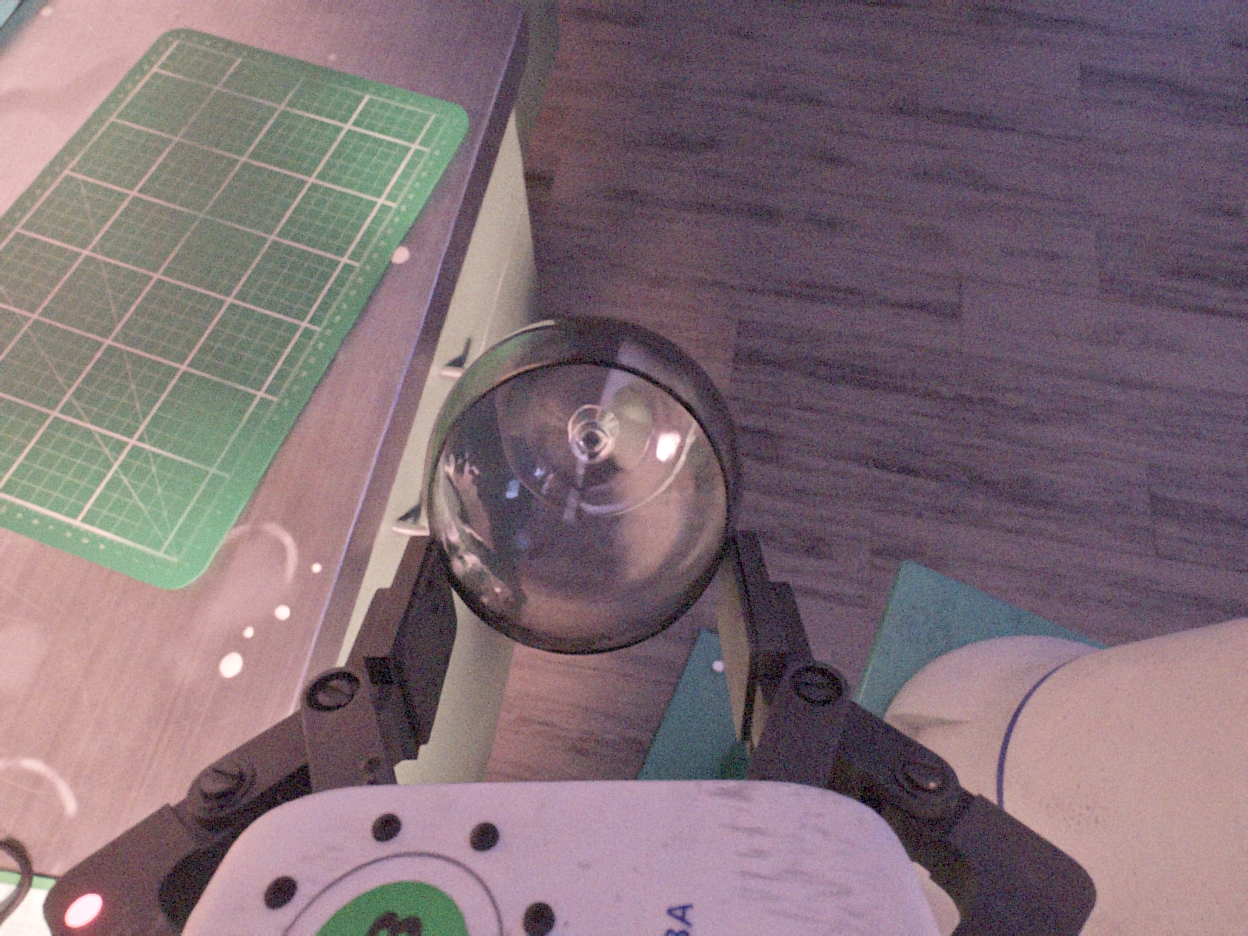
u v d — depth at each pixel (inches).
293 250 17.46
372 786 4.31
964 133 67.23
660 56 70.72
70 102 19.37
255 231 17.66
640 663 48.48
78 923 4.16
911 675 17.61
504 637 40.26
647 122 67.37
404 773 24.78
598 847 3.84
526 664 48.38
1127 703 10.31
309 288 17.04
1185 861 8.55
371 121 19.09
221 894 3.73
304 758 4.96
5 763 13.14
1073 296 60.32
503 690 43.05
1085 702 11.31
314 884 3.72
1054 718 11.85
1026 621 18.15
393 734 5.46
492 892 3.63
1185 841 8.55
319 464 15.45
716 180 64.77
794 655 5.66
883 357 57.87
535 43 57.15
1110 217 63.57
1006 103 68.74
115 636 14.02
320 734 4.87
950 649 17.87
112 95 19.33
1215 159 66.25
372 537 16.02
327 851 3.88
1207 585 50.99
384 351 16.54
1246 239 62.76
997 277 60.99
